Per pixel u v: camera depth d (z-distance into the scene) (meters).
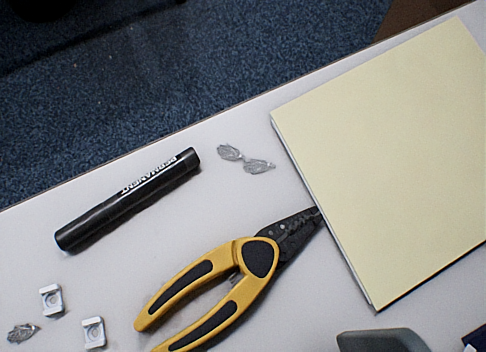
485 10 0.468
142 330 0.352
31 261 0.379
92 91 1.427
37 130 1.384
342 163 0.405
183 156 0.393
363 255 0.381
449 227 0.390
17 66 1.447
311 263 0.385
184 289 0.360
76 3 1.524
